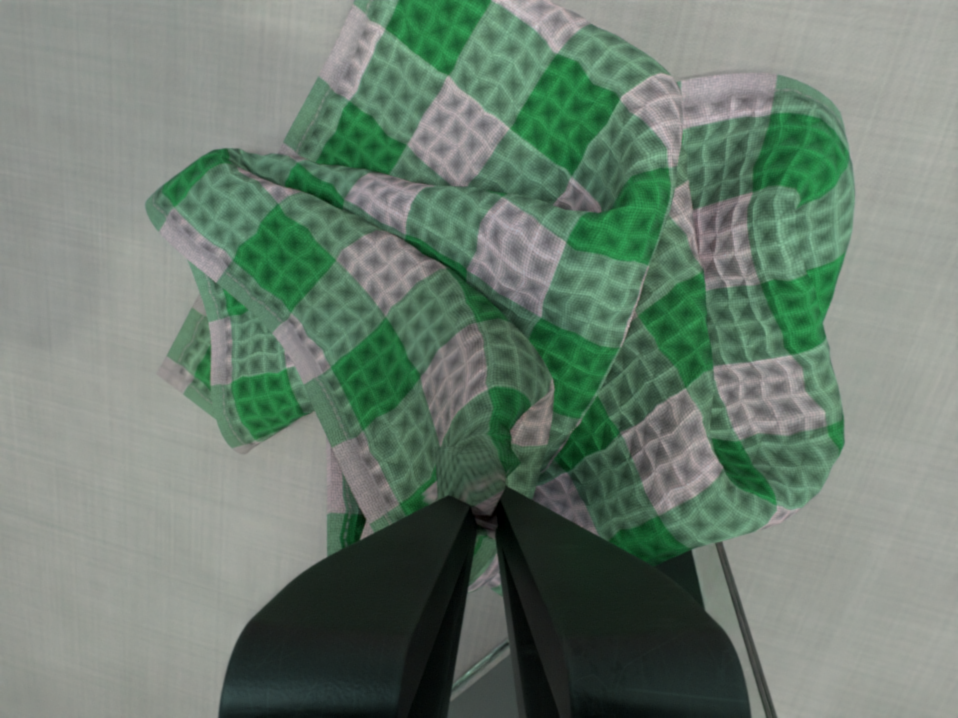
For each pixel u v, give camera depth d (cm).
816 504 21.4
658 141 15.8
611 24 18.5
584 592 8.0
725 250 17.8
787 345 17.8
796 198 16.2
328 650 6.7
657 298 17.8
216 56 21.1
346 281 19.0
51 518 28.9
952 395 19.5
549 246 16.1
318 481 25.3
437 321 17.2
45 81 22.7
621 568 8.8
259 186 19.0
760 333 18.1
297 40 20.4
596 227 15.4
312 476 25.3
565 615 7.4
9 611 31.3
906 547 21.1
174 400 25.6
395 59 19.2
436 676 10.2
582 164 17.9
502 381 14.6
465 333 16.2
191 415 25.6
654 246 16.4
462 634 26.0
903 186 18.1
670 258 18.0
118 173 23.1
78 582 29.7
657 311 17.8
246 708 6.4
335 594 7.8
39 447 27.8
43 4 21.9
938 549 20.9
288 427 24.8
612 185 17.0
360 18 19.2
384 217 19.1
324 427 18.1
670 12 18.1
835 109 17.4
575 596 7.9
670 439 17.1
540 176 18.9
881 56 17.3
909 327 19.2
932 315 18.9
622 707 6.4
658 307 17.8
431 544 9.8
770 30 17.7
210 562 27.7
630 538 18.4
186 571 28.1
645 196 15.4
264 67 20.9
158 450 26.5
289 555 26.7
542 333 17.6
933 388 19.5
